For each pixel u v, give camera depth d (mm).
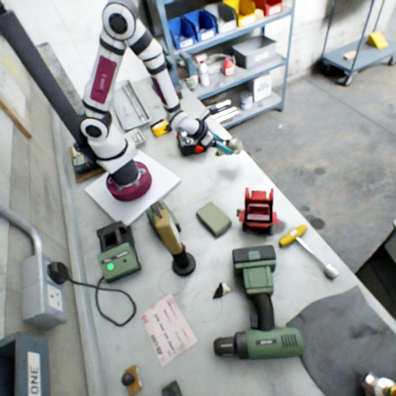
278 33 2396
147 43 588
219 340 609
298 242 772
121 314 731
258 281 659
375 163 1995
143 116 1294
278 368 598
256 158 2232
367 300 650
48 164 1013
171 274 777
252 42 2239
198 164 1035
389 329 606
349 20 2611
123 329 706
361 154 2070
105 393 619
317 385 564
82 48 1861
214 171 998
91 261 850
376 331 608
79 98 1158
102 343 693
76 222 950
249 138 2396
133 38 579
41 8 1628
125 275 786
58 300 563
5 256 533
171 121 755
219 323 675
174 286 754
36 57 658
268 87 2451
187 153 1063
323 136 2256
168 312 712
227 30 1819
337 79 2712
